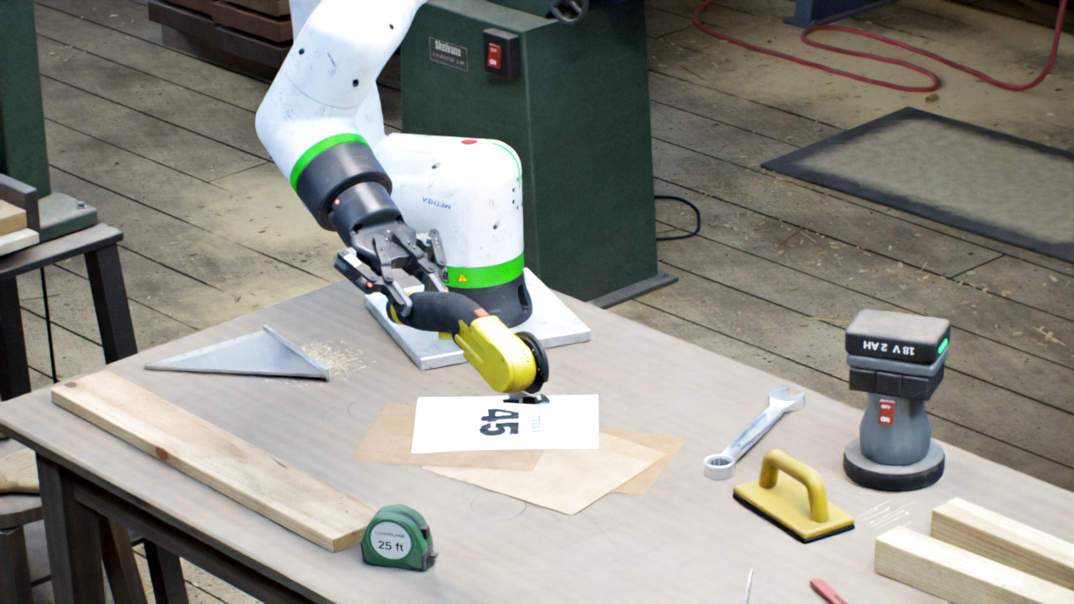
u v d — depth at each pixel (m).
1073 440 5.616
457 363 4.001
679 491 3.639
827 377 5.913
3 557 4.157
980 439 5.634
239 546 3.548
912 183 6.835
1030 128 7.186
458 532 3.560
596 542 3.525
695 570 3.453
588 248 6.228
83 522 3.969
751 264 6.456
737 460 3.711
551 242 6.151
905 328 3.570
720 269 6.436
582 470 3.691
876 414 3.612
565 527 3.563
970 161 6.954
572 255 6.201
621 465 3.702
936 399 5.803
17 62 4.723
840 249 6.518
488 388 3.931
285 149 3.502
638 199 6.290
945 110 7.308
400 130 7.316
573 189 6.153
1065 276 6.341
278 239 6.671
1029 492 3.603
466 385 3.941
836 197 6.804
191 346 4.088
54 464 3.917
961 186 6.808
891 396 3.587
